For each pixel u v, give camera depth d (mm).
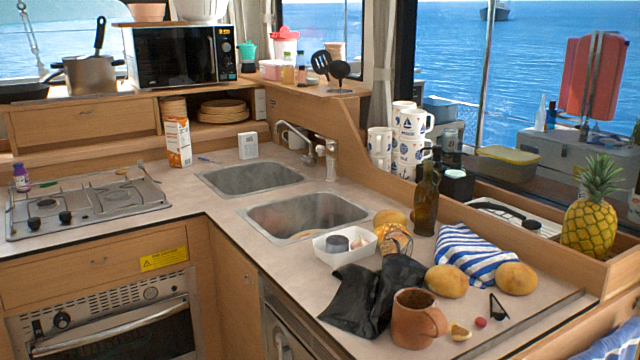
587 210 1115
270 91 2224
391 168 1774
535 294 1061
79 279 1379
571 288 1081
